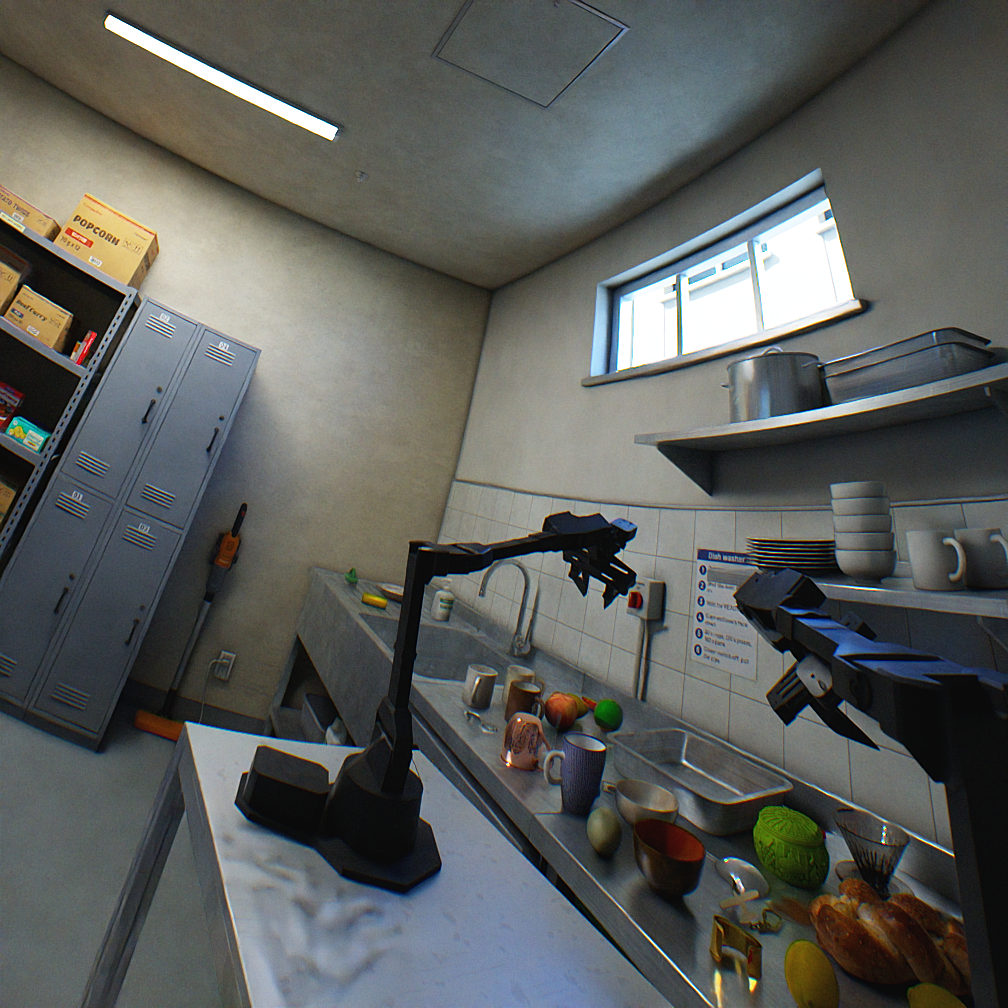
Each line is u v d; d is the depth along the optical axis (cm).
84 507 136.6
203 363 192.6
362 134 220.9
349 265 289.1
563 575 120.9
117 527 136.0
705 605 76.0
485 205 232.9
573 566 65.7
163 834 28.2
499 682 97.5
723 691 57.1
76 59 260.5
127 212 264.8
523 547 59.9
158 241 260.9
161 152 296.0
